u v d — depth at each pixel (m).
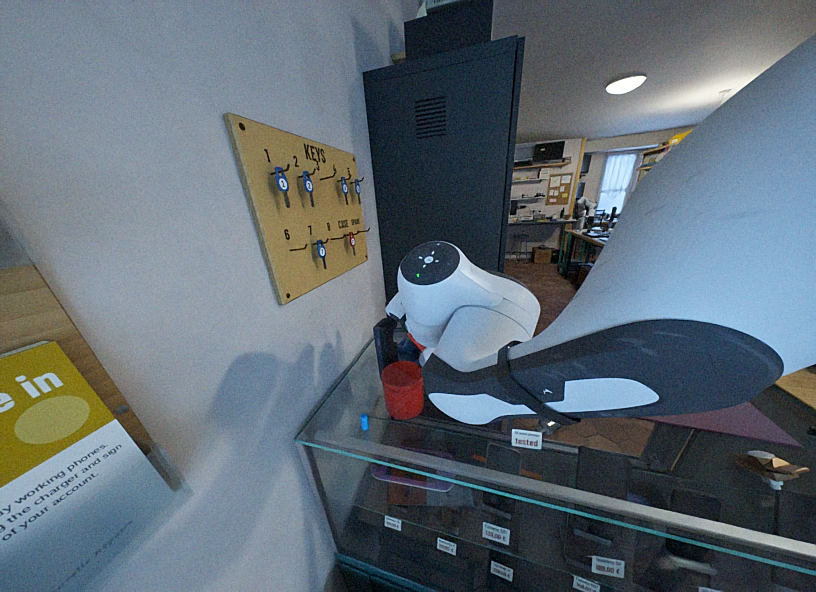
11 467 0.185
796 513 0.402
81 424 0.218
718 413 0.483
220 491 0.373
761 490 0.576
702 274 0.091
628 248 0.115
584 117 3.462
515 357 0.167
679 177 0.103
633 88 2.371
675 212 0.100
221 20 0.339
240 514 0.408
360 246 0.730
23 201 0.201
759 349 0.088
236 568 0.406
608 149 4.889
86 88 0.229
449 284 0.261
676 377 0.101
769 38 1.824
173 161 0.296
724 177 0.088
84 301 0.235
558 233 5.346
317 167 0.525
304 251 0.500
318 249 0.513
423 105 0.703
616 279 0.116
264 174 0.400
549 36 1.624
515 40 0.598
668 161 0.114
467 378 0.210
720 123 0.096
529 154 4.949
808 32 1.782
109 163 0.245
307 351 0.549
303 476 0.559
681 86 2.604
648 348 0.100
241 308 0.391
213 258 0.346
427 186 0.782
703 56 2.017
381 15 0.820
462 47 0.670
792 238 0.076
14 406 0.188
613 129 4.241
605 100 2.859
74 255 0.227
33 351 0.196
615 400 0.128
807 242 0.075
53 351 0.205
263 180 0.399
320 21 0.533
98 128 0.237
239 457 0.401
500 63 0.621
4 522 0.182
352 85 0.670
